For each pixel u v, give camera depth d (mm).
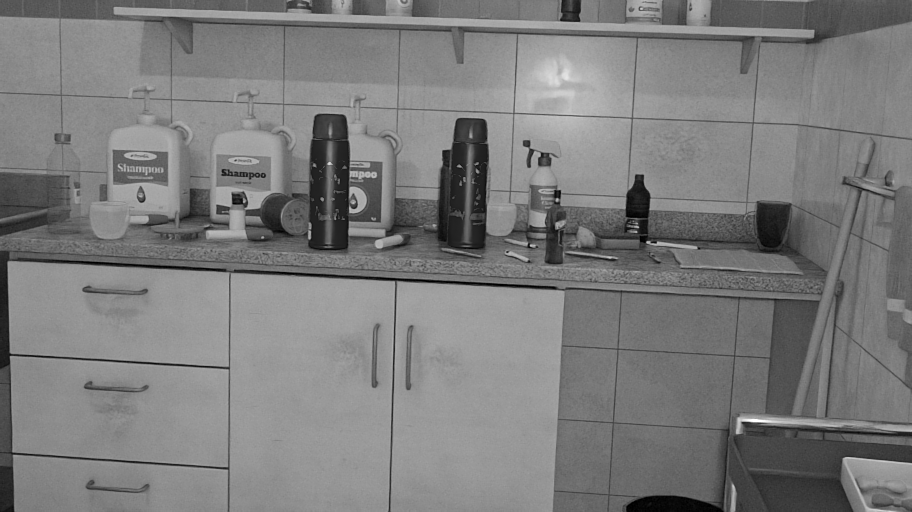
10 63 2854
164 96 2829
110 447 2413
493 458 2333
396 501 2369
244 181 2659
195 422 2385
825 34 2456
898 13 1928
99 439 2413
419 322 2303
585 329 2817
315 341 2331
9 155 2893
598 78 2717
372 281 2299
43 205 2878
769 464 1317
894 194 1629
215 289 2334
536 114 2745
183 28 2725
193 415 2383
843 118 2263
